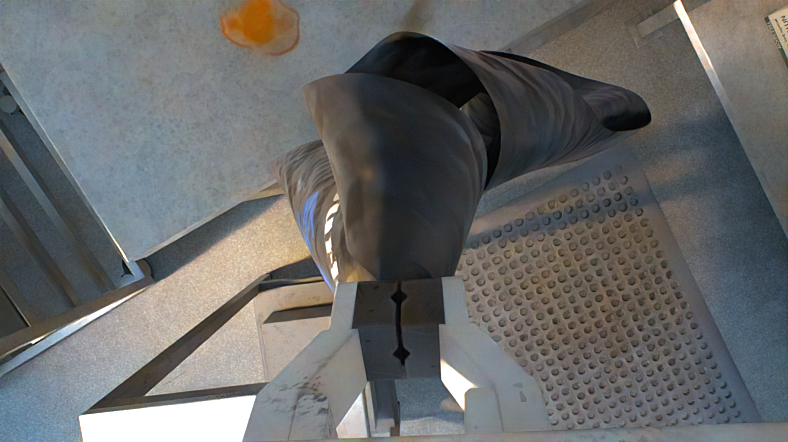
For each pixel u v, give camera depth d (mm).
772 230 1440
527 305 1438
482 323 1441
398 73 250
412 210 134
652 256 1430
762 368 1481
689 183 1422
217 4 508
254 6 508
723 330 1468
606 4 1155
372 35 514
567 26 1159
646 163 1414
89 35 509
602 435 72
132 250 531
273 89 517
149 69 513
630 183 1408
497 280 1429
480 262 1423
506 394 87
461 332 101
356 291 114
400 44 243
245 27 510
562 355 1466
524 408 84
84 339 1436
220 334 1442
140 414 605
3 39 507
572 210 1413
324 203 272
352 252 139
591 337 1462
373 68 247
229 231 1412
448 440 73
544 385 1463
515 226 1414
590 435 72
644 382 1468
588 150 279
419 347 108
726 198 1428
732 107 1184
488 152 198
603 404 1472
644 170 1416
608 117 308
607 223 1418
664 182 1421
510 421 82
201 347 1444
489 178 265
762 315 1465
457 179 148
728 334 1469
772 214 1436
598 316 1445
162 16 508
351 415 609
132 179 524
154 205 527
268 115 520
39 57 510
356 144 151
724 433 71
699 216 1432
